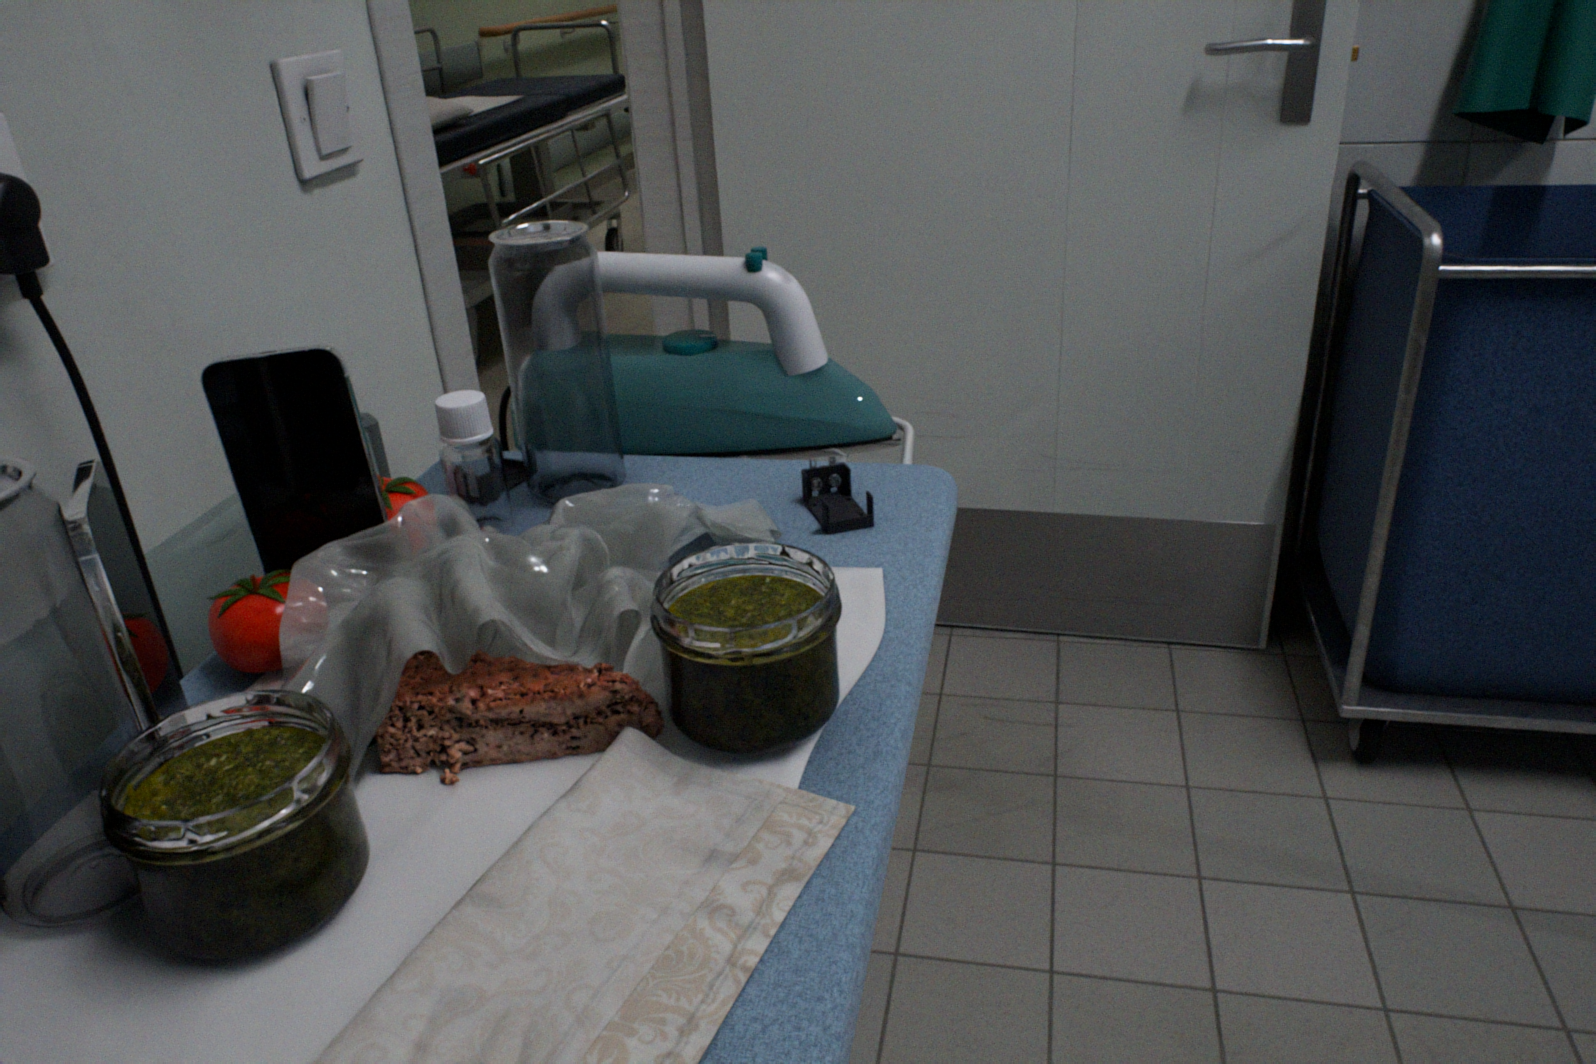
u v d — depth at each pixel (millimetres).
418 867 470
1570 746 1857
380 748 521
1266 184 1783
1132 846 1711
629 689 515
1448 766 1833
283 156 878
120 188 727
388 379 1032
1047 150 1834
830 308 2034
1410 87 1854
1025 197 1874
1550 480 1557
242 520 821
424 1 4705
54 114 676
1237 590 2093
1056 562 2151
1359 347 1831
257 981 421
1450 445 1564
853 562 679
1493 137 1862
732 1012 399
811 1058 382
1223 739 1921
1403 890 1606
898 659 587
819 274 2011
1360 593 1762
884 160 1899
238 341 839
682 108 1969
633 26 1937
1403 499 1620
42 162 670
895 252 1963
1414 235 1575
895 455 2131
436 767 527
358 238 978
